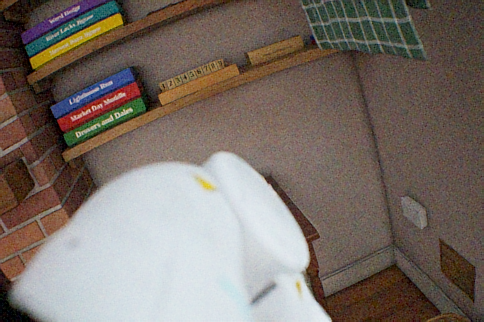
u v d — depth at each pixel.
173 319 0.108
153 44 1.402
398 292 1.790
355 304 1.849
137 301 0.107
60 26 1.118
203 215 0.177
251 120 1.581
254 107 1.561
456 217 1.220
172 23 1.378
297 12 1.420
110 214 0.155
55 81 1.395
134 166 1.587
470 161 1.017
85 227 0.141
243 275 0.230
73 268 0.116
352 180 1.754
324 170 1.715
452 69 0.914
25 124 1.060
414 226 1.607
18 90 1.084
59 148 1.303
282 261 0.227
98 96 1.242
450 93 0.978
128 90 1.247
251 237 0.219
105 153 1.546
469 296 1.275
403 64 1.163
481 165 0.966
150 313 0.105
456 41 0.835
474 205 1.078
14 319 0.056
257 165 1.662
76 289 0.107
